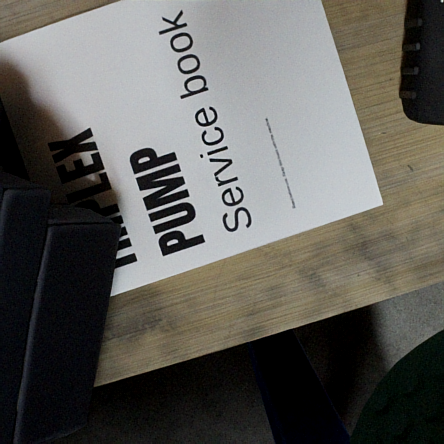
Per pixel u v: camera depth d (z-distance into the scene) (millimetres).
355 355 1386
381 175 416
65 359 361
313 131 403
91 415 1368
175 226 405
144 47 389
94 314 371
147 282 409
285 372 587
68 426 376
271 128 401
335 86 400
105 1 390
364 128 411
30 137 392
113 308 416
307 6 392
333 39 402
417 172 417
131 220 403
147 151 398
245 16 390
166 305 418
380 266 424
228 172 403
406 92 391
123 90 392
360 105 408
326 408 508
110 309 416
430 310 1383
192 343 423
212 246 409
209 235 408
